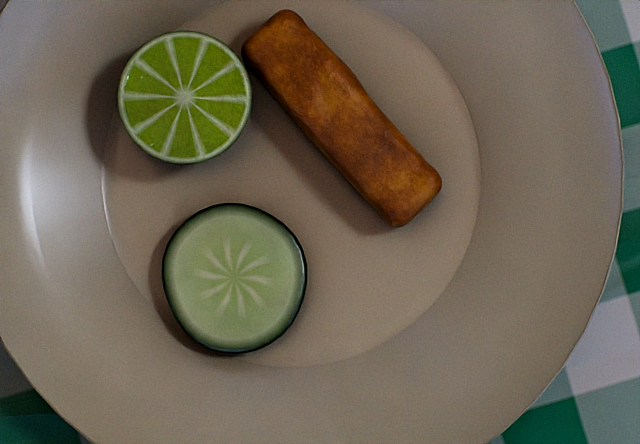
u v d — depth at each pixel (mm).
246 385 570
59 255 568
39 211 568
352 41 580
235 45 580
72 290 567
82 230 573
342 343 575
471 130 579
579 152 566
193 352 572
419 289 576
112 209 577
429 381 566
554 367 558
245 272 567
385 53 580
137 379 565
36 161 569
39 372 558
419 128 579
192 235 568
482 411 559
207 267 567
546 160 569
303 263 568
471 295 572
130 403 562
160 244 576
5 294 560
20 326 560
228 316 567
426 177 557
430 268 576
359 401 567
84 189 574
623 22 587
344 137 558
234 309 567
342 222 577
